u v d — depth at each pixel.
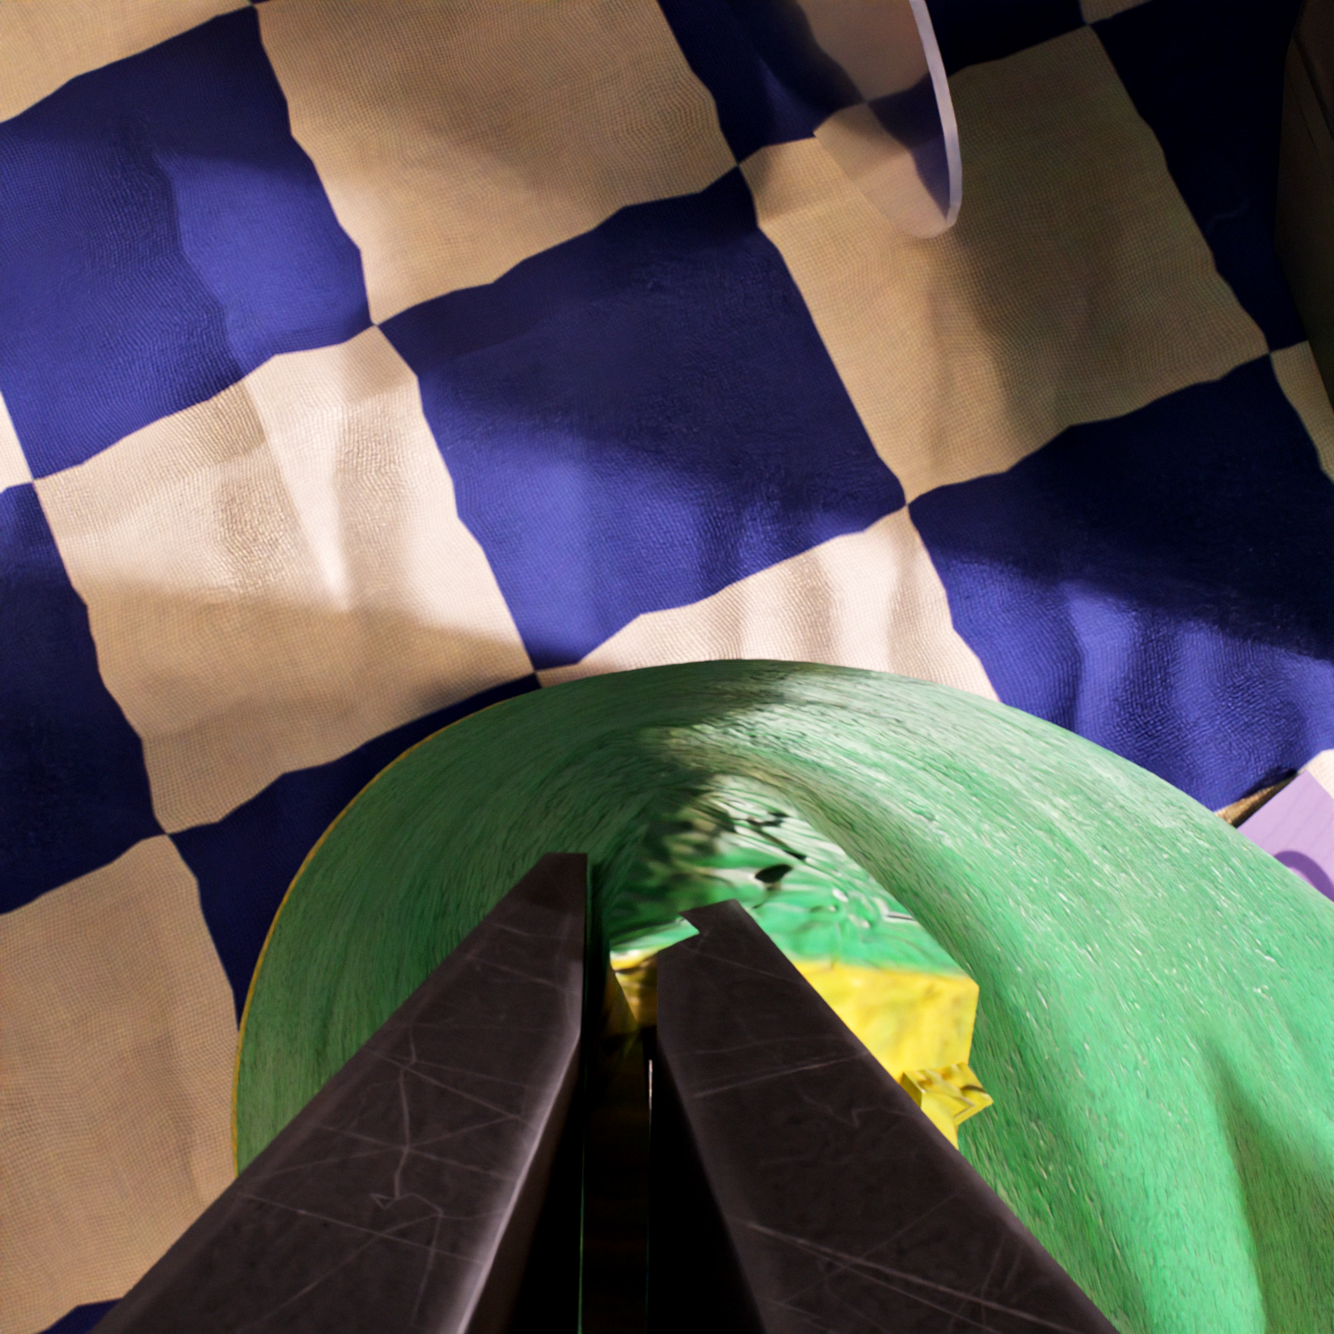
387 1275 0.094
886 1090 0.106
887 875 0.147
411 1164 0.100
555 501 0.352
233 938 0.343
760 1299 0.093
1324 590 0.341
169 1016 0.341
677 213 0.360
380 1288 0.093
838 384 0.353
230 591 0.353
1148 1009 0.200
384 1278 0.094
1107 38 0.361
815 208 0.359
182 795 0.348
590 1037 0.118
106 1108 0.339
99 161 0.368
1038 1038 0.158
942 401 0.351
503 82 0.367
